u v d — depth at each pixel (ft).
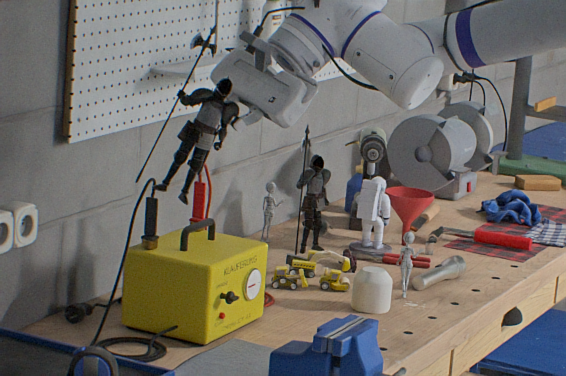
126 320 9.676
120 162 10.264
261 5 11.441
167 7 10.278
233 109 8.594
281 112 8.448
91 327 9.682
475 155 14.280
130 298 9.634
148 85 10.248
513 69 17.004
